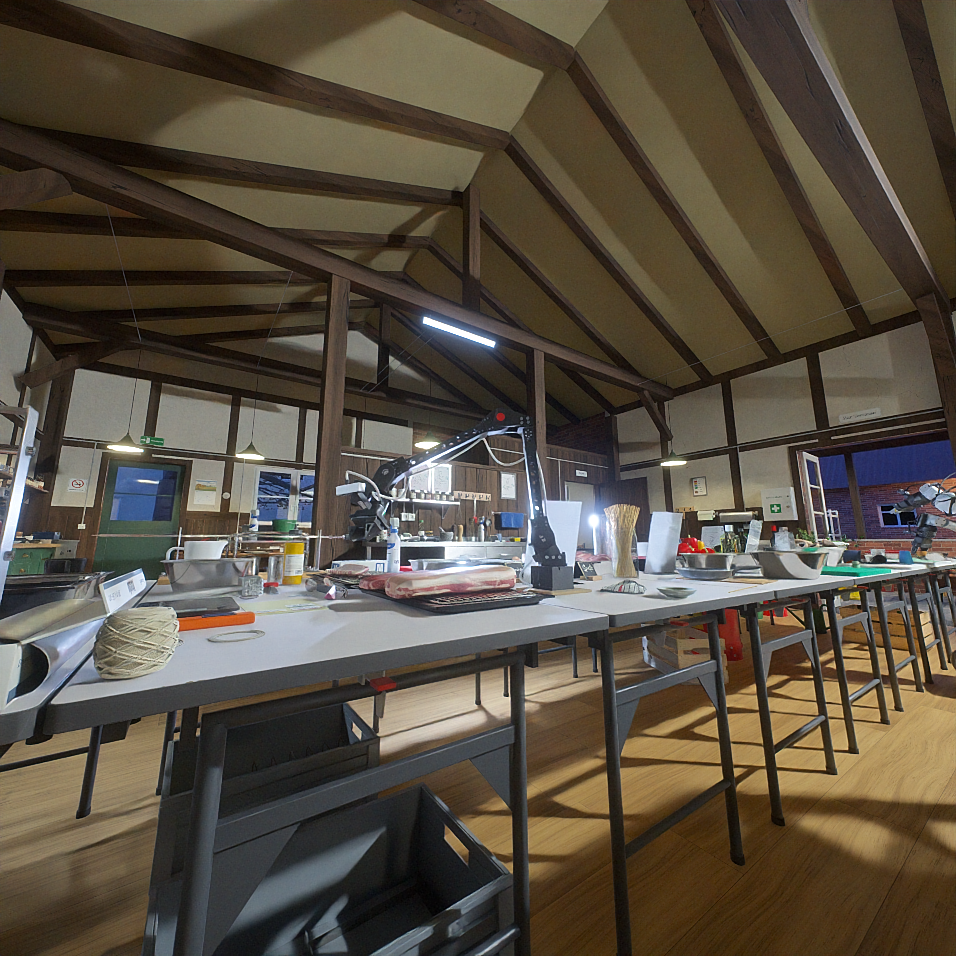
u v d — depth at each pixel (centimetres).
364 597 108.1
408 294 443.1
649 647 297.6
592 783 152.0
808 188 429.4
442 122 412.8
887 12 322.2
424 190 510.9
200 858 49.5
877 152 390.4
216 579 116.1
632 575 162.3
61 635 43.9
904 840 125.3
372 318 849.7
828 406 557.6
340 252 590.7
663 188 461.3
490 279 662.4
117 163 341.7
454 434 999.2
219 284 548.6
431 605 80.4
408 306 451.0
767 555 169.7
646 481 716.4
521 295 670.1
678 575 184.6
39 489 527.2
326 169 434.8
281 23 294.8
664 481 739.8
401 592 86.8
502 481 487.4
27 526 554.8
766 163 422.4
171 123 336.9
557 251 581.2
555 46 374.3
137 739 188.2
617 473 813.0
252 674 45.3
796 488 576.4
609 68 398.2
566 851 118.8
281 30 298.9
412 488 417.3
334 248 576.4
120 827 130.4
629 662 305.9
